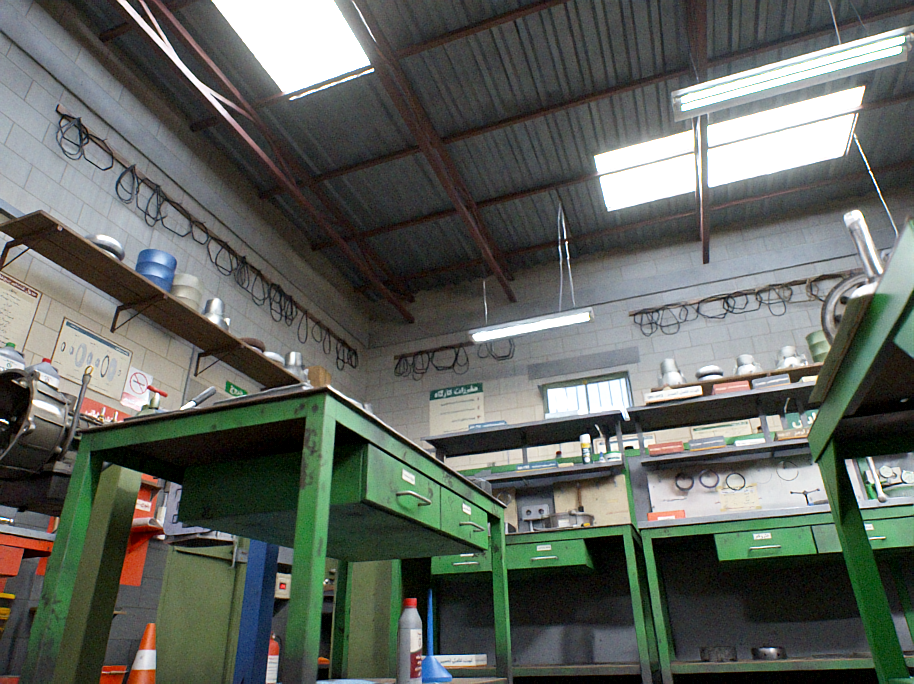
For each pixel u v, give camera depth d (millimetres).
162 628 4255
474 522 1979
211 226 5548
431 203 6642
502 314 7594
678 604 3457
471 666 3309
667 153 5978
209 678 4618
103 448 1407
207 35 4762
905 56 3259
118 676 3536
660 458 3596
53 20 4280
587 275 7426
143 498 4301
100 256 3839
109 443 1407
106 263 3909
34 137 3985
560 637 3601
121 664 3897
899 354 1270
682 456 3557
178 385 4821
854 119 5546
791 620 3235
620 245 7399
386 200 6580
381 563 3675
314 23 4735
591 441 4108
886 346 1183
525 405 6985
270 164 5411
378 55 4479
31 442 1630
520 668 3038
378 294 8301
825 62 3272
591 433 4131
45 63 4136
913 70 5182
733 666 2729
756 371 5864
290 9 4588
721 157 6147
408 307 8190
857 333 1177
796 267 6549
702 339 6581
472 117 5579
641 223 6917
